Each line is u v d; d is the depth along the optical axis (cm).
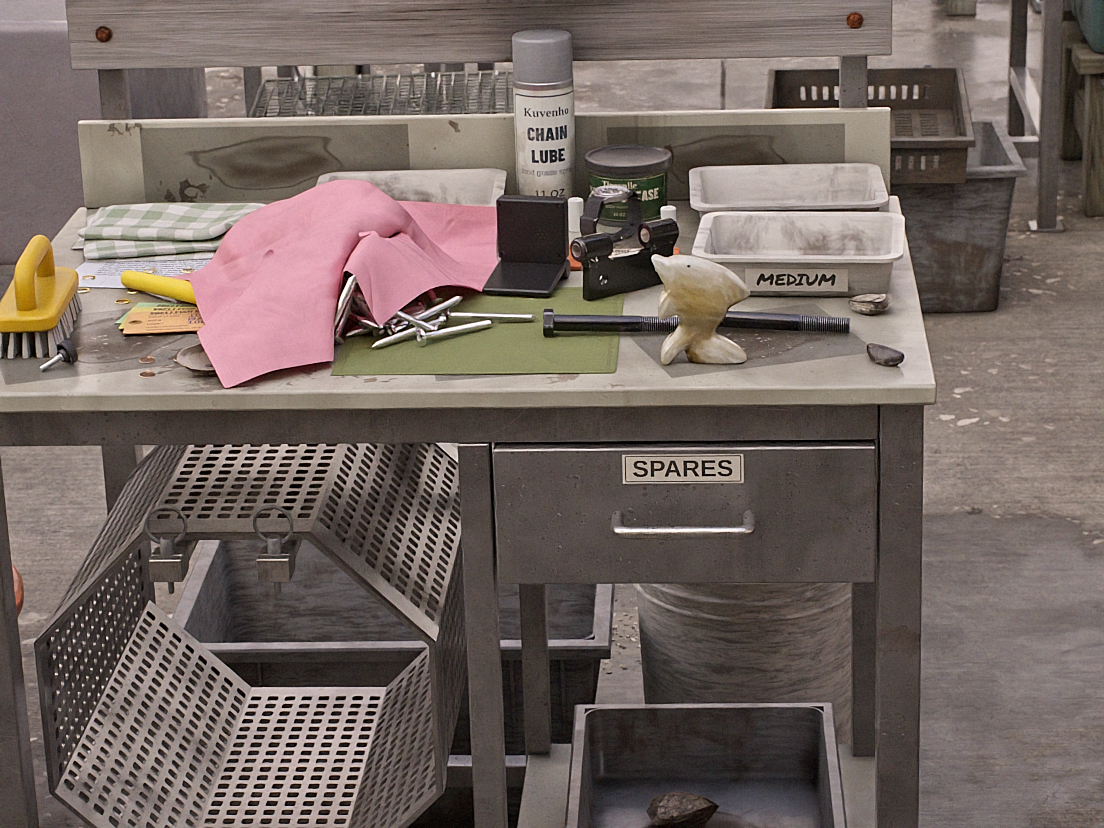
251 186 311.3
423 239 283.4
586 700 345.4
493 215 291.4
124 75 309.5
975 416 489.9
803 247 286.0
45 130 484.0
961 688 387.0
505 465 255.1
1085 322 537.3
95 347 266.3
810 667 345.9
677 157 306.9
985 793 357.8
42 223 490.1
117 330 271.1
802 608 342.1
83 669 293.4
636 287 277.5
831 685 349.3
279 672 345.1
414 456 305.8
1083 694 384.0
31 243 269.9
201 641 358.3
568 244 281.5
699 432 253.5
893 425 251.5
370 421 255.3
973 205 536.2
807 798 316.6
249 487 282.0
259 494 281.0
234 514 275.2
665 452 253.6
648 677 354.9
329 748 313.2
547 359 258.2
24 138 484.8
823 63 754.7
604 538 256.9
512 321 269.3
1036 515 445.8
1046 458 469.5
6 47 480.0
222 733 315.5
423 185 306.5
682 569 257.4
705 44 302.1
